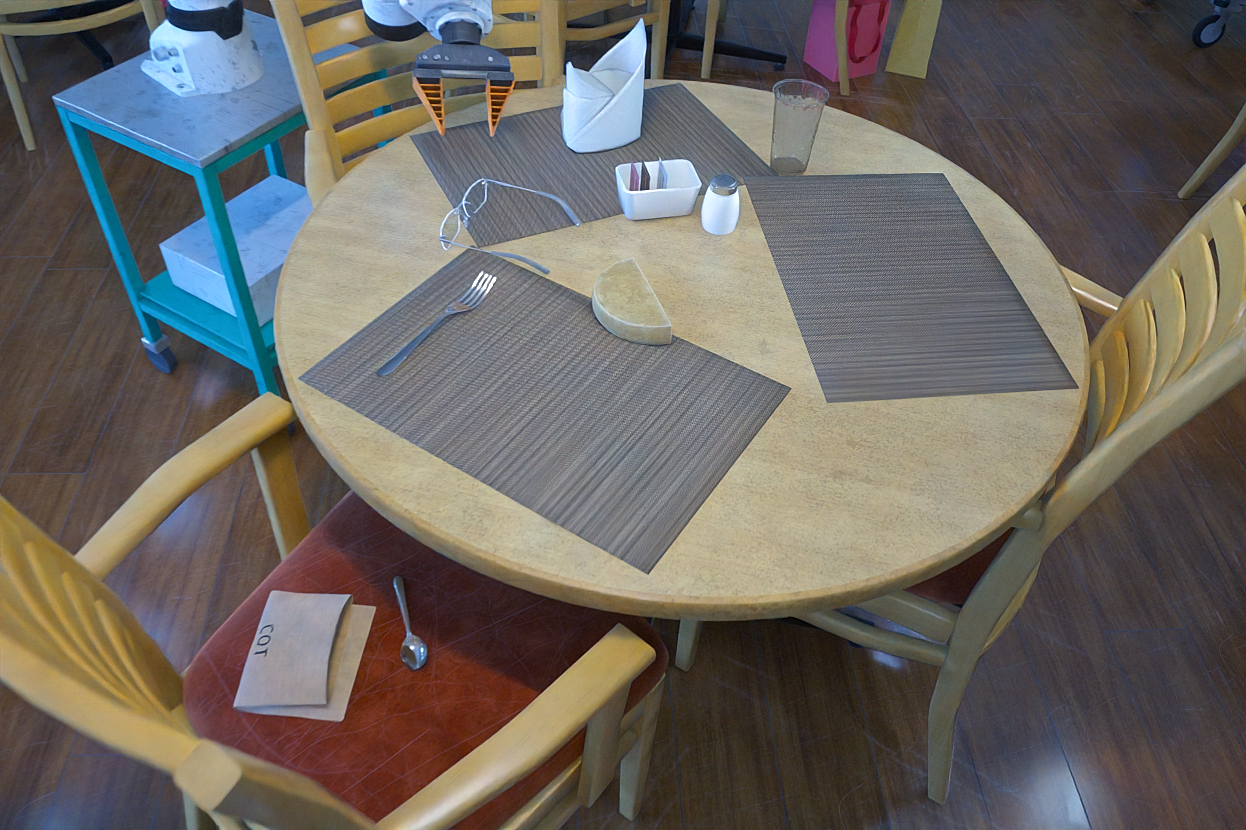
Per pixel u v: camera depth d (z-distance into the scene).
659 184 1.295
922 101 3.071
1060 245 2.548
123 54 3.097
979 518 0.960
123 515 0.991
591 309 1.158
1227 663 1.676
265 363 1.817
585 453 0.998
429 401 1.041
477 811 0.995
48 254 2.350
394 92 1.602
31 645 0.589
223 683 1.065
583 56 3.185
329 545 1.201
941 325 1.165
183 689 1.085
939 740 1.391
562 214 1.293
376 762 1.006
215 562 1.743
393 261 1.210
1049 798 1.496
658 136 1.444
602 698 0.884
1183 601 1.767
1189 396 0.851
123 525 0.982
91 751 1.484
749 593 0.888
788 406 1.059
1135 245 2.566
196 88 1.630
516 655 1.101
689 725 1.564
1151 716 1.600
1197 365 0.855
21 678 0.545
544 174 1.359
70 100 1.613
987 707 1.604
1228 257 1.083
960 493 0.982
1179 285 1.193
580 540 0.923
